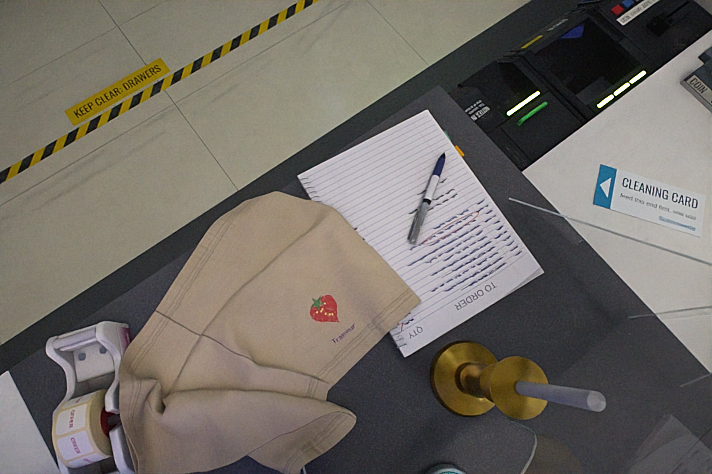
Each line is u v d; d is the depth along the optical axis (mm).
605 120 631
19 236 1563
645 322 517
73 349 459
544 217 554
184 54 1801
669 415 488
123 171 1644
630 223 586
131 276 1528
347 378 493
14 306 1491
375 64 1803
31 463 462
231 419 463
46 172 1637
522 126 666
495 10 1896
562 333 512
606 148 618
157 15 1856
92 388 478
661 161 613
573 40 733
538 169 606
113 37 1820
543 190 597
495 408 487
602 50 747
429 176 553
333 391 489
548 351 506
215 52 1806
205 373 486
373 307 499
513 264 516
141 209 1601
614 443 478
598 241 577
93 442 396
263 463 453
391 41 1838
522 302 522
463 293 510
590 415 486
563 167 608
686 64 662
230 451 459
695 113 637
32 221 1580
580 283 530
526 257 513
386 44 1833
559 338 510
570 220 585
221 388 485
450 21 1874
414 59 1814
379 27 1858
